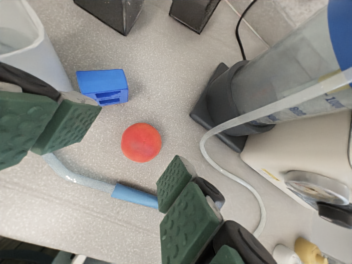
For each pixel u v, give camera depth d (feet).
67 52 0.624
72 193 0.561
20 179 0.512
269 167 0.744
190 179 0.187
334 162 0.483
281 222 0.995
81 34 0.656
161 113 0.757
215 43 0.991
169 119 0.770
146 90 0.742
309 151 0.550
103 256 0.573
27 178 0.518
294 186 0.696
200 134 0.834
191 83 0.861
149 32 0.797
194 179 0.188
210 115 0.789
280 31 1.111
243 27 1.140
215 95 0.718
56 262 0.798
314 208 0.936
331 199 0.612
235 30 1.096
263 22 1.108
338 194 0.521
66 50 0.623
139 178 0.667
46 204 0.528
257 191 0.949
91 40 0.670
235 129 0.720
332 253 1.211
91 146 0.608
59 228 0.533
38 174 0.531
